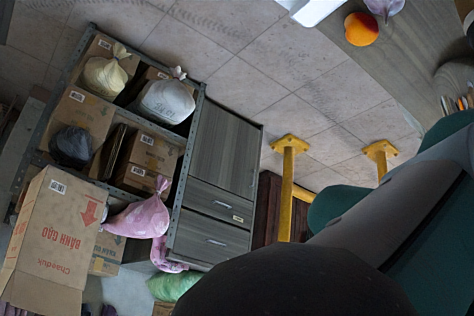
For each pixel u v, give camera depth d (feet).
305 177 10.138
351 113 7.247
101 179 5.345
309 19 1.161
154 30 5.895
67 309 3.811
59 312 3.703
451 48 1.579
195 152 6.606
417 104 2.022
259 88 6.965
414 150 8.121
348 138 8.088
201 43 6.068
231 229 6.511
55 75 7.277
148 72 6.250
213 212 6.392
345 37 1.673
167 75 6.494
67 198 4.379
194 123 6.522
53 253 4.018
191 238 5.919
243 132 7.589
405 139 7.773
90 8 5.520
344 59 5.929
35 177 4.730
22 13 5.639
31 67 7.079
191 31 5.838
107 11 5.568
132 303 7.433
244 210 6.864
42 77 7.378
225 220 6.497
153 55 6.467
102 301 7.028
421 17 1.462
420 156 0.173
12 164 6.785
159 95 5.766
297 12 1.143
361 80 6.322
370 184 10.032
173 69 6.253
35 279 3.724
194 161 6.520
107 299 7.115
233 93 7.210
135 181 5.491
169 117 6.189
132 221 4.931
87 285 6.958
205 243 6.056
